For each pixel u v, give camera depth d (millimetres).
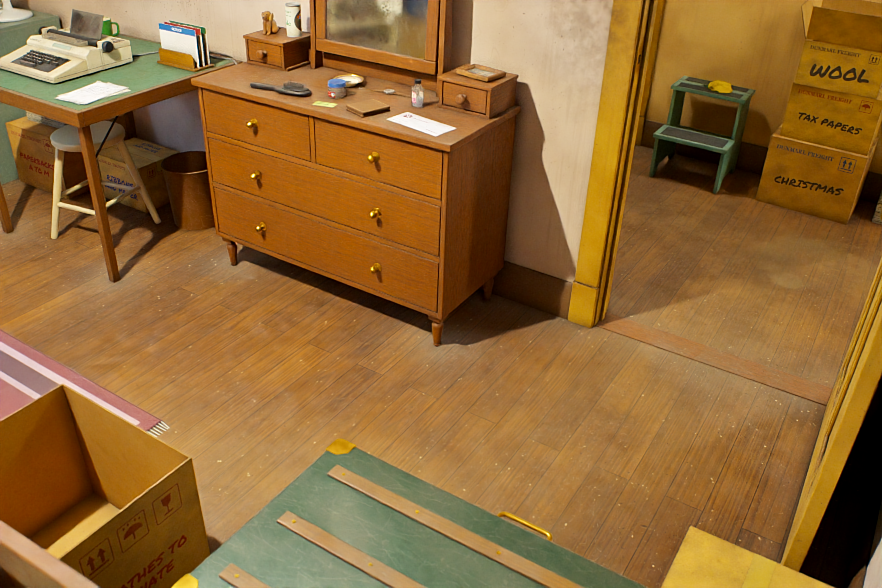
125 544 1648
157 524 1716
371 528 1501
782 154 3765
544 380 2640
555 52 2537
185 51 3121
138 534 1674
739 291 3172
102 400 2469
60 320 2843
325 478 1608
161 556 1760
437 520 1514
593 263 2787
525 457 2326
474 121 2505
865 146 3566
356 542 1471
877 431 2466
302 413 2459
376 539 1479
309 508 1538
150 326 2830
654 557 2024
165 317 2882
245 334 2809
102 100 2791
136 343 2740
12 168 3834
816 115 3629
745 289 3187
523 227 2903
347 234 2738
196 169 3546
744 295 3147
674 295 3129
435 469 2272
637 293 3133
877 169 3901
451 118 2522
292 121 2645
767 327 2955
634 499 2195
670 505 2179
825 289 3209
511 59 2632
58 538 2002
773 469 2310
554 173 2735
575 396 2574
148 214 3582
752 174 4216
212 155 2941
